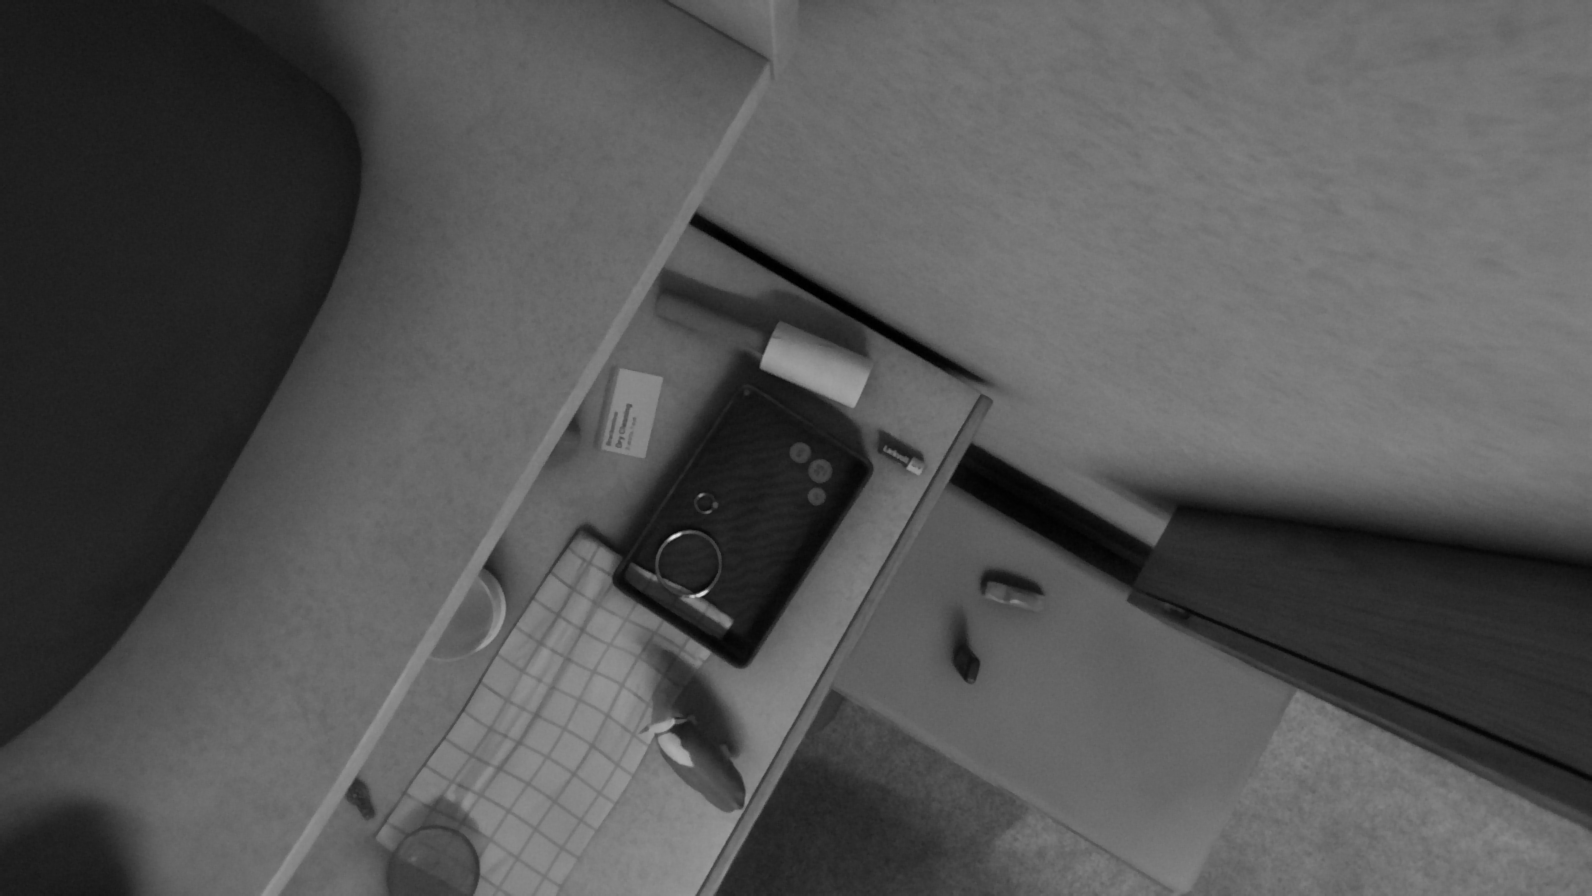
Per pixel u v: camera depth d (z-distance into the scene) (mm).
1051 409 854
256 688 331
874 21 344
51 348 234
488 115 341
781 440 870
